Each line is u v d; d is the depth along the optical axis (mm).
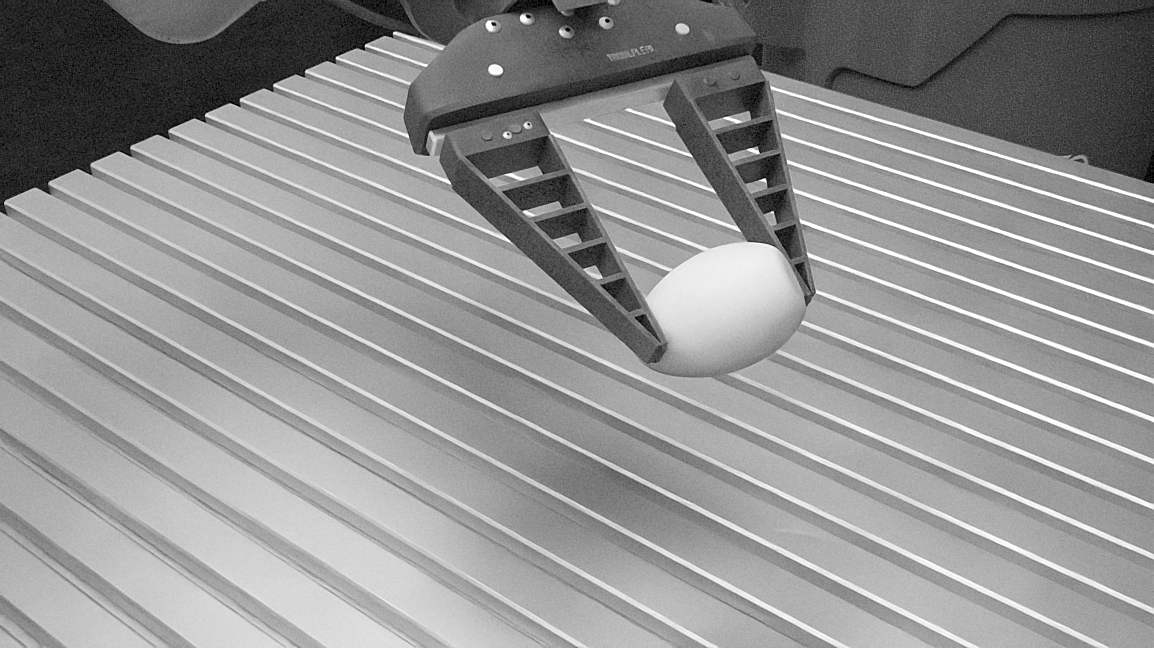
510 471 624
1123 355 701
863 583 562
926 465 633
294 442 640
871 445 649
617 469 625
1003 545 583
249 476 619
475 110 471
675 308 449
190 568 581
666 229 811
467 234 806
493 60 479
